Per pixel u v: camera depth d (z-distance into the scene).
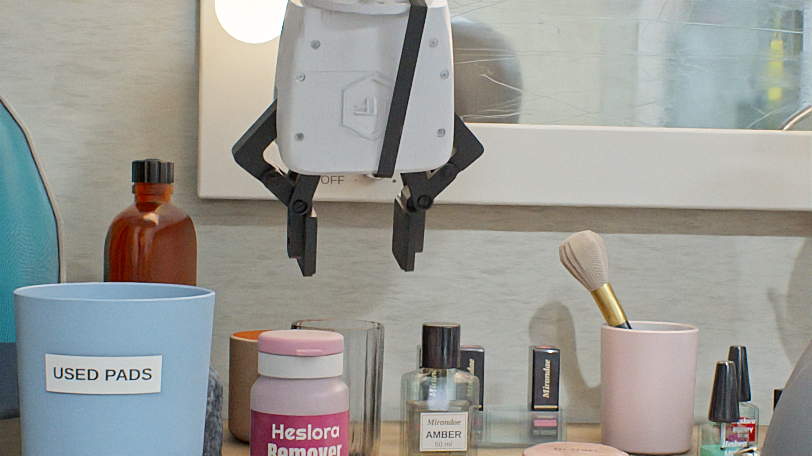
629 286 1.287
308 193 0.889
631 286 1.287
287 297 1.268
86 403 0.831
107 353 0.828
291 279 1.268
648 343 1.132
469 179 1.237
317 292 1.270
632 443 1.140
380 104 0.863
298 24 0.840
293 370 0.940
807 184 1.256
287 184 0.890
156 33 1.252
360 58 0.849
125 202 1.256
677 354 1.135
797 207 1.256
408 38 0.842
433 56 0.860
